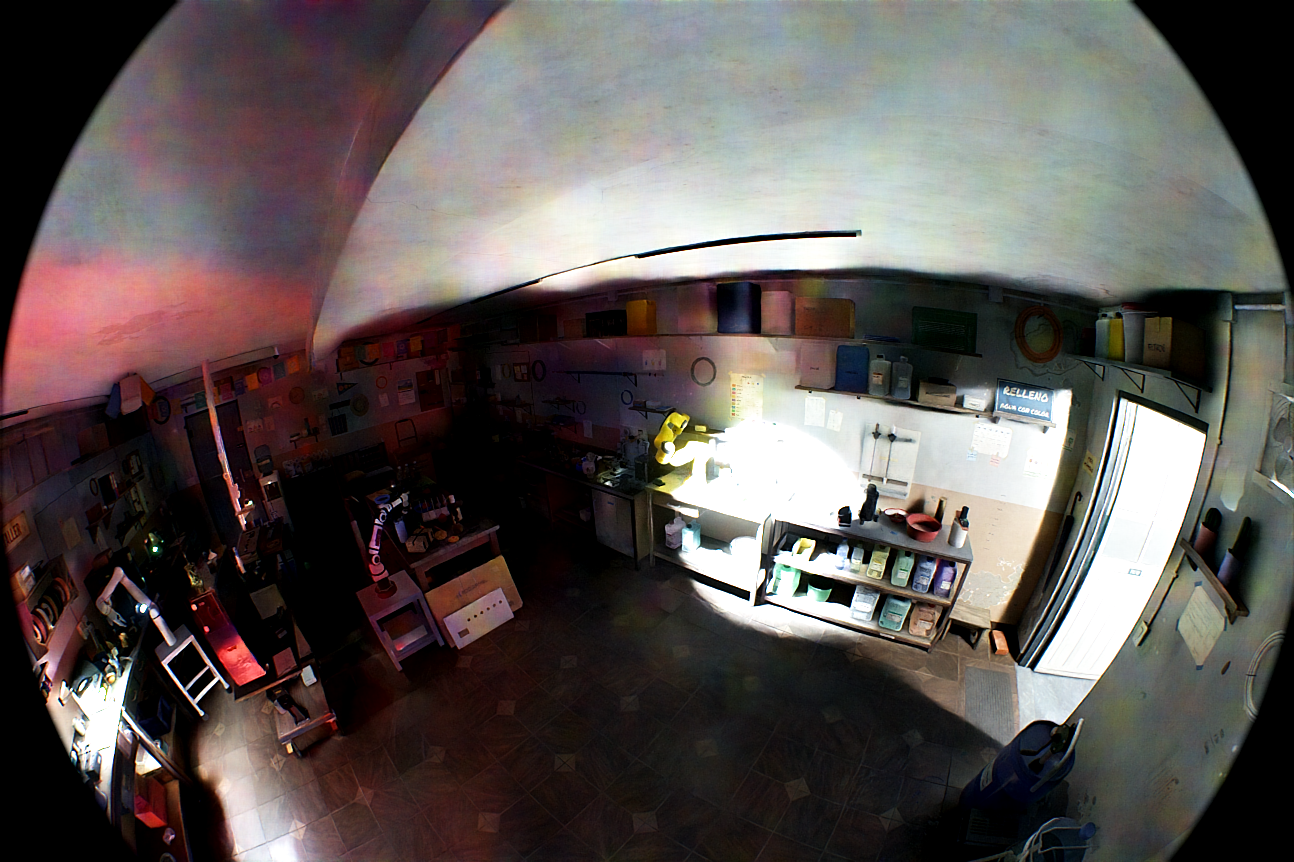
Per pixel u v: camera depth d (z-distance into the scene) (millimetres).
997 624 1988
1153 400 631
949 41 89
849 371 2249
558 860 1014
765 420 2954
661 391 3521
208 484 2706
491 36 133
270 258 697
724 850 1073
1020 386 1642
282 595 1698
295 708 1196
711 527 3594
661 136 327
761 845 1071
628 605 2964
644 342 3482
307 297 1354
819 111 243
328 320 1176
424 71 173
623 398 3843
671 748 1699
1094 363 1153
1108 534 1084
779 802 1292
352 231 418
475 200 452
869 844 921
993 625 2013
